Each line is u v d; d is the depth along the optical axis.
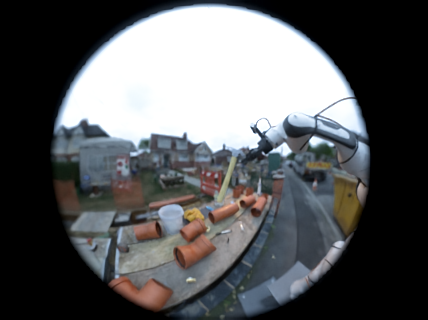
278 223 1.125
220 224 0.610
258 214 0.644
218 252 0.329
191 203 2.531
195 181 5.302
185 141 14.772
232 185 4.233
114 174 2.247
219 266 0.230
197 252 0.271
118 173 2.288
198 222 0.501
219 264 0.243
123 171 2.479
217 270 0.206
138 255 0.193
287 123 0.175
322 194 1.322
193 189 3.707
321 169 2.240
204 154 15.703
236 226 0.565
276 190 1.400
